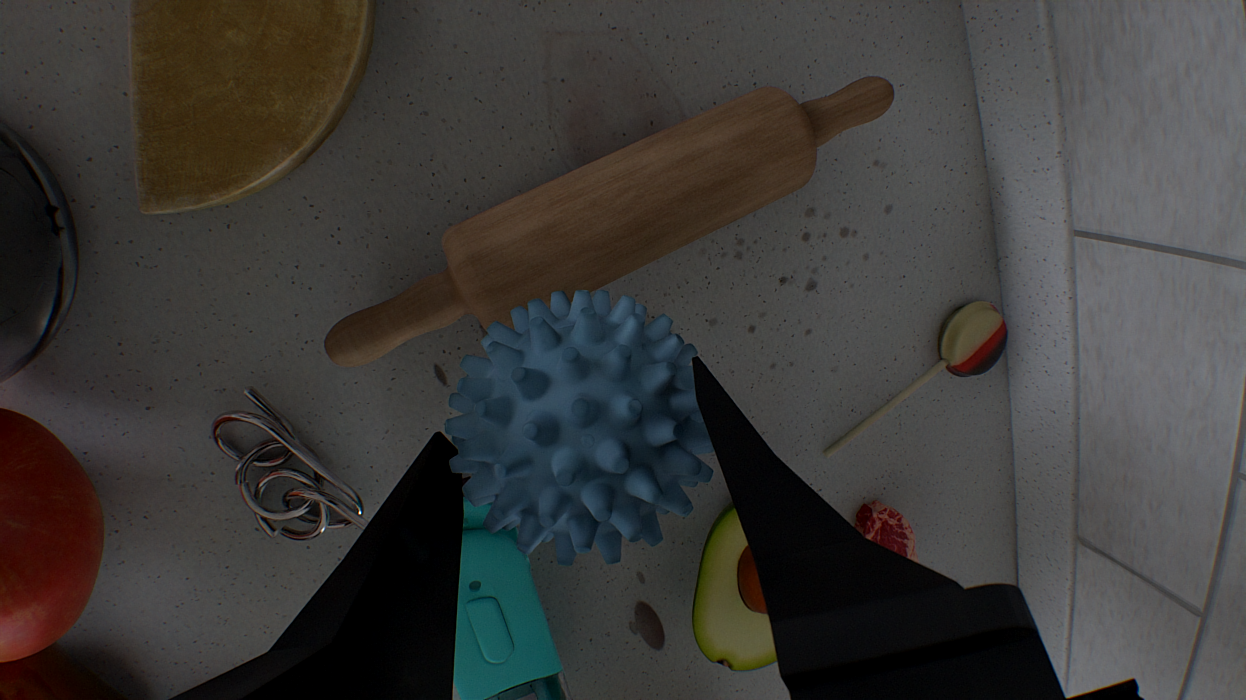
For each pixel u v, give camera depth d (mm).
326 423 234
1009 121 277
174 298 204
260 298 214
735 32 243
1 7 156
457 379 246
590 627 304
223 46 165
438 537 142
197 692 95
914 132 284
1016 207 296
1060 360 309
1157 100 213
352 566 123
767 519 96
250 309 213
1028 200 287
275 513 225
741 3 240
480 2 210
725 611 284
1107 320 278
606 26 226
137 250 195
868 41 263
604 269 212
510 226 201
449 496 148
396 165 216
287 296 216
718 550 281
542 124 229
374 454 243
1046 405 331
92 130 180
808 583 78
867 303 303
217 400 218
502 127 225
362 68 187
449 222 228
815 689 68
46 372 194
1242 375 222
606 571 297
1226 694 270
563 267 204
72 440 203
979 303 313
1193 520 269
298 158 186
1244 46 171
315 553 247
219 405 218
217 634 242
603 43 228
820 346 301
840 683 68
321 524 230
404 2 202
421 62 209
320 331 224
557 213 202
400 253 225
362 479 245
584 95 231
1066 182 266
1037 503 370
